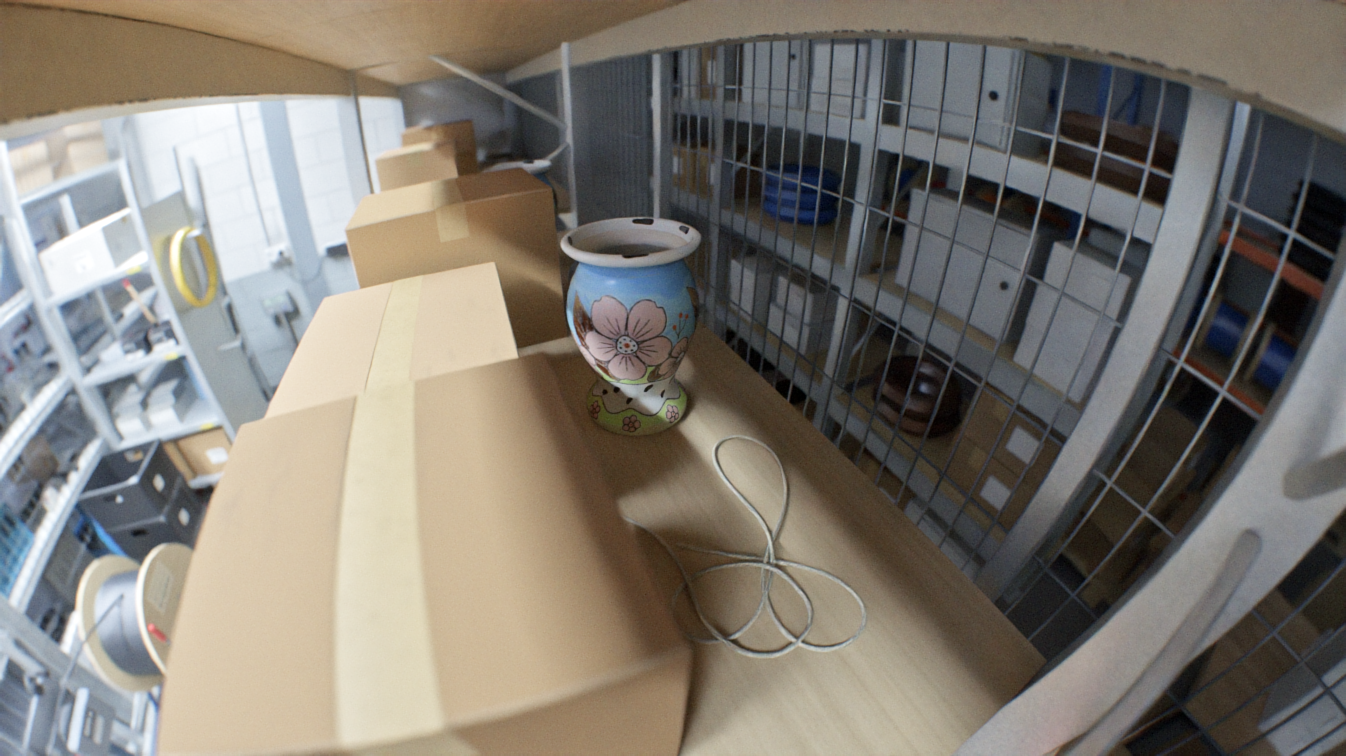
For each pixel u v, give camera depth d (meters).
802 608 0.465
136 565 1.242
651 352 0.613
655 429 0.701
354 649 0.178
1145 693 0.154
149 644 0.911
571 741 0.211
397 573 0.217
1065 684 0.297
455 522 0.249
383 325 0.580
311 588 0.202
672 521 0.572
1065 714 0.292
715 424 0.726
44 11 0.079
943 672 0.382
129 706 0.957
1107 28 0.185
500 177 0.904
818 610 0.461
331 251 2.695
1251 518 0.155
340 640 0.180
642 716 0.225
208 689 0.140
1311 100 0.078
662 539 0.544
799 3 0.442
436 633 0.191
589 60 1.120
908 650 0.409
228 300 2.451
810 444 0.684
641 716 0.224
